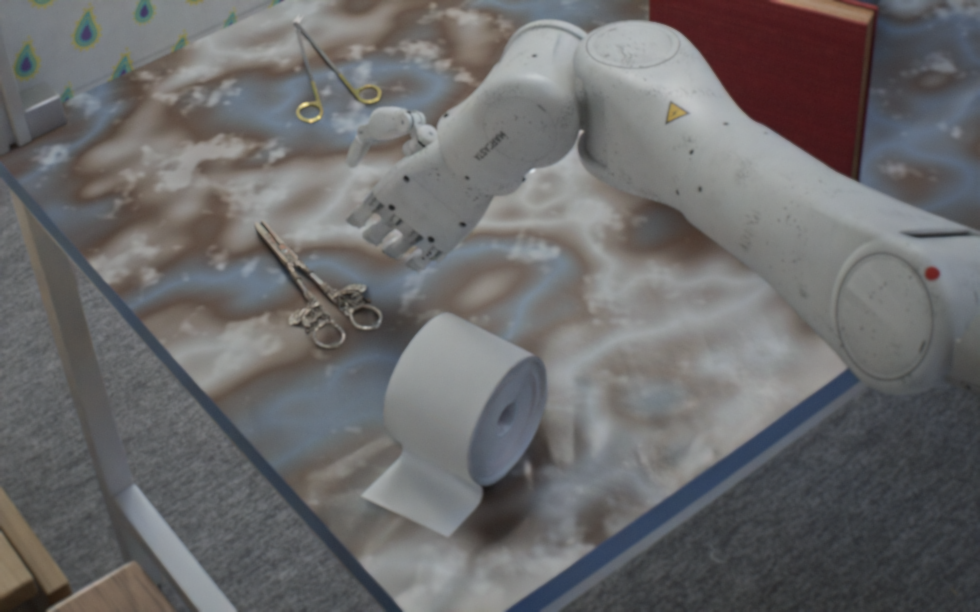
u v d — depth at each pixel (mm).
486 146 1130
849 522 1975
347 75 1611
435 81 1588
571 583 1112
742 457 1182
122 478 1856
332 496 1171
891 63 1538
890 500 1995
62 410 2274
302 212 1443
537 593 1090
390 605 1102
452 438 1118
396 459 1195
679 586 1926
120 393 2292
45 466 2189
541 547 1114
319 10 1715
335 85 1599
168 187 1491
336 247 1399
